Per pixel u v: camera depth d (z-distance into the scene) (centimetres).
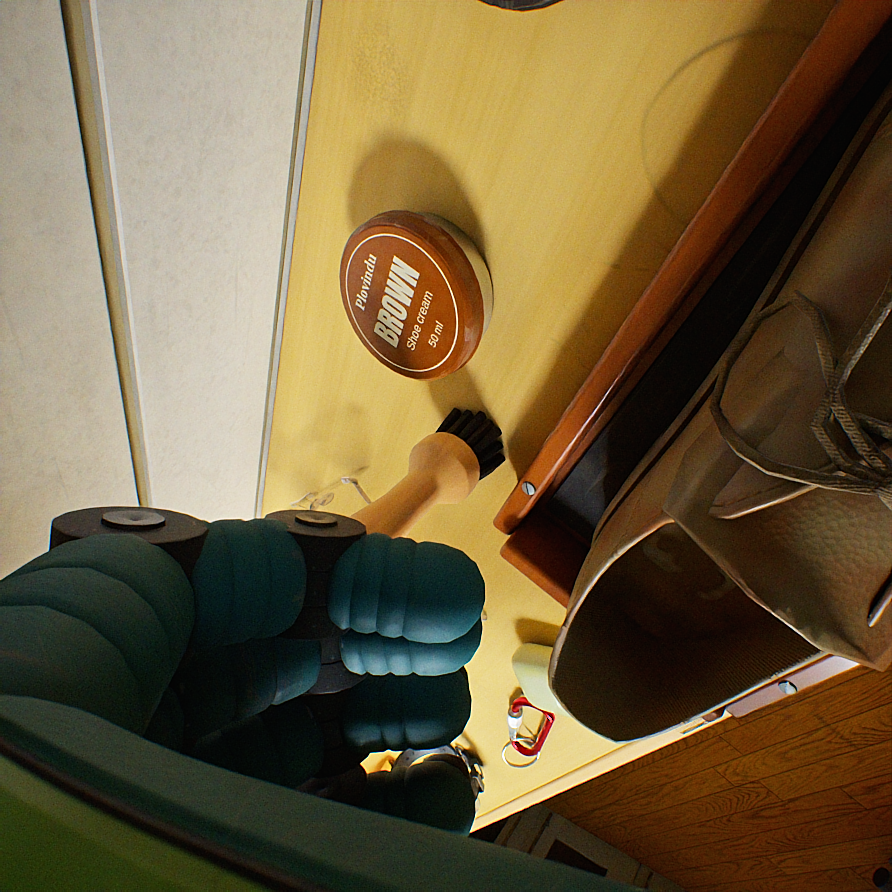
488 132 22.9
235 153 25.5
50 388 25.4
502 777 52.4
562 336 25.7
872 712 124.1
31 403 25.1
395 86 24.0
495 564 36.9
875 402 12.3
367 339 28.8
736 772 158.4
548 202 23.0
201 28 20.9
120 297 26.1
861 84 15.5
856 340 12.3
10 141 18.3
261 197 28.4
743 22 17.1
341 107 26.0
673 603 24.4
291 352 37.2
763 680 18.0
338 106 26.0
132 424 33.1
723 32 17.4
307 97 27.2
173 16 19.9
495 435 30.4
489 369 29.0
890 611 13.8
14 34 16.7
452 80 22.6
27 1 16.5
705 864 190.5
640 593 25.2
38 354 23.9
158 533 5.7
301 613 6.8
